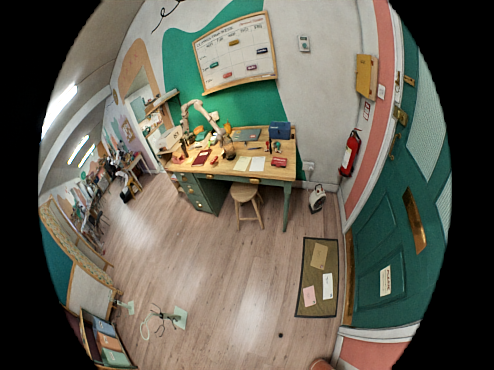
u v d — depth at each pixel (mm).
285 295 891
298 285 913
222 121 1385
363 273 509
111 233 1921
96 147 4344
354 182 905
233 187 1238
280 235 1280
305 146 1218
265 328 738
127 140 2592
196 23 640
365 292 403
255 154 981
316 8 319
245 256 1226
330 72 652
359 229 726
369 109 523
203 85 1115
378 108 403
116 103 1649
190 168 1097
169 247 1454
